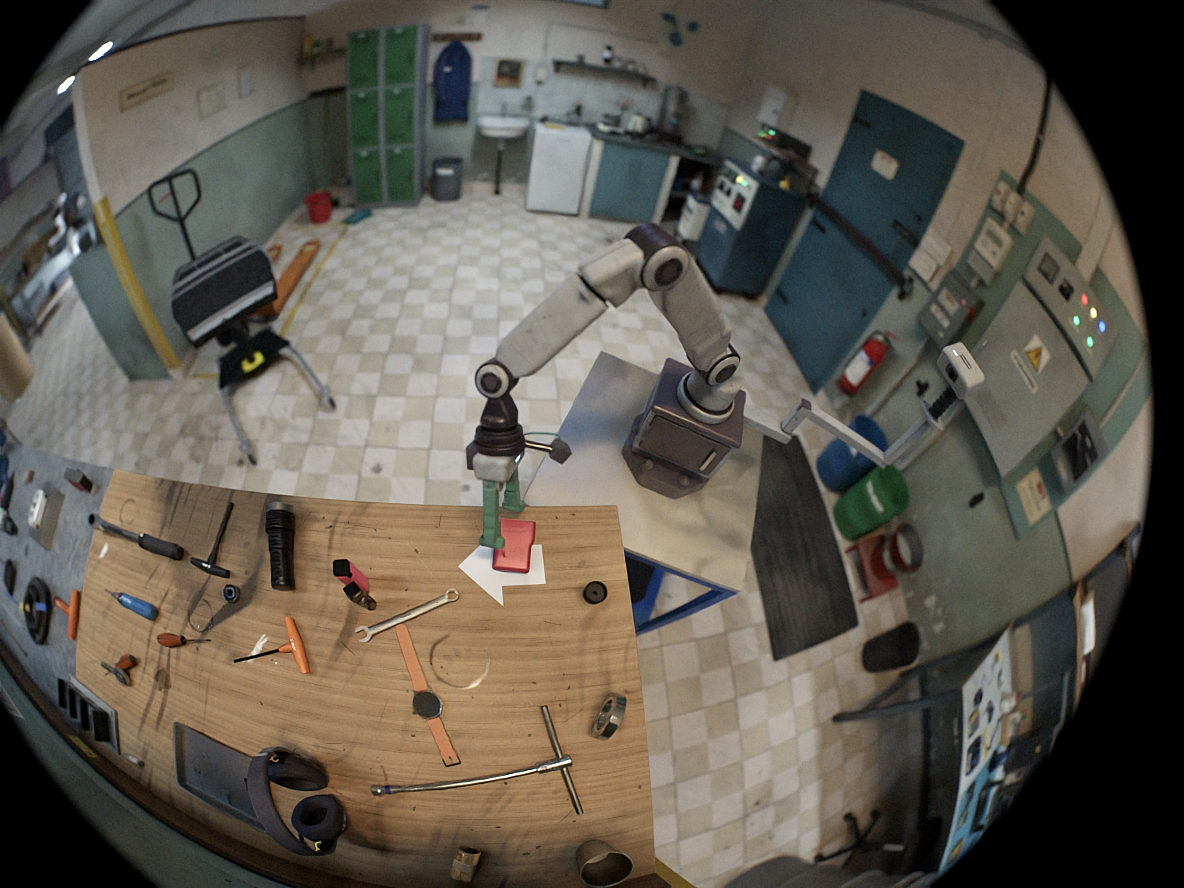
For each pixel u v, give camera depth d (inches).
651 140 113.35
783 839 27.38
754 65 89.38
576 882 10.92
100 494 19.87
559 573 24.60
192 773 9.83
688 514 34.03
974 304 36.76
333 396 73.87
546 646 21.54
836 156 69.67
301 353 79.87
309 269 100.27
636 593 48.55
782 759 38.92
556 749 17.00
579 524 26.91
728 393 27.35
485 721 18.15
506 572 24.20
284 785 11.38
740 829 30.86
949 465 47.79
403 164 114.23
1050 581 16.38
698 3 76.19
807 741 40.43
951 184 37.18
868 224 65.59
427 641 20.76
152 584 17.64
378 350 82.86
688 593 58.48
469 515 26.34
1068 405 16.60
